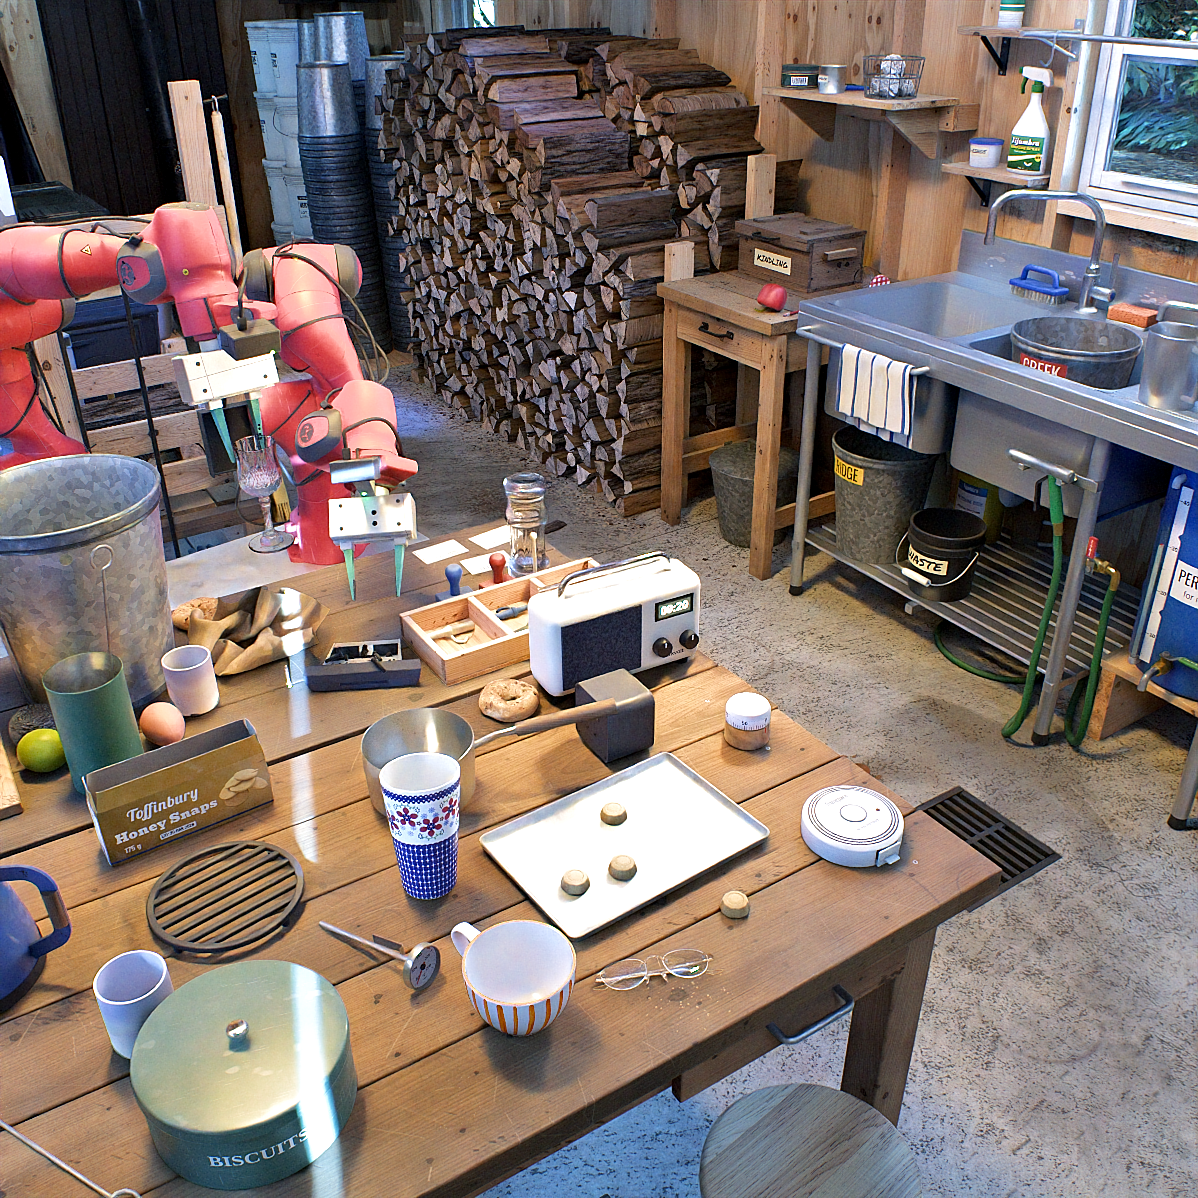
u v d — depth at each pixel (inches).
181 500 121.51
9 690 69.96
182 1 240.64
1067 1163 71.76
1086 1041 80.06
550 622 63.11
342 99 197.64
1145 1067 77.97
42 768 61.74
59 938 47.31
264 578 94.32
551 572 78.71
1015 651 111.30
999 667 122.88
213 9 244.58
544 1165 72.43
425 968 47.84
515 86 156.55
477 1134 41.72
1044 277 121.83
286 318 75.71
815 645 127.30
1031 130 117.68
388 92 183.93
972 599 120.38
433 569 83.32
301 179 245.34
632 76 151.51
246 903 52.24
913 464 120.37
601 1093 43.22
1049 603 101.99
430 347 196.20
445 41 161.90
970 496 129.80
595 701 59.91
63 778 62.28
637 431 151.54
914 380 108.12
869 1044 59.20
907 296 125.85
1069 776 106.36
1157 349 89.17
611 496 157.81
